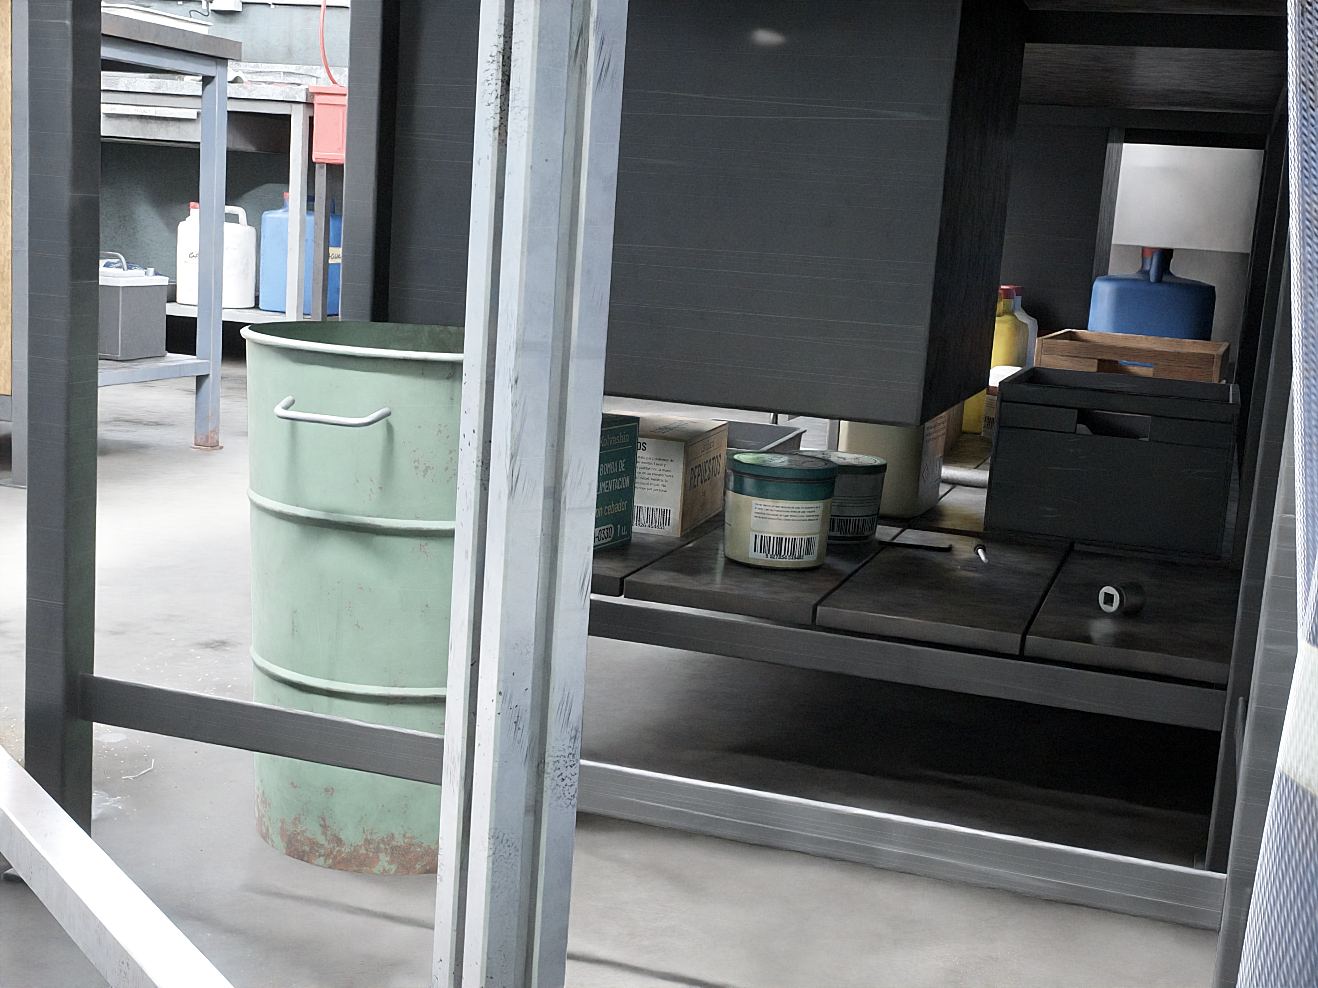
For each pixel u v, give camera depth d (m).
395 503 1.407
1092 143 3.575
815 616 1.756
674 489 2.045
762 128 1.687
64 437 1.350
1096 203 3.589
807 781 1.804
